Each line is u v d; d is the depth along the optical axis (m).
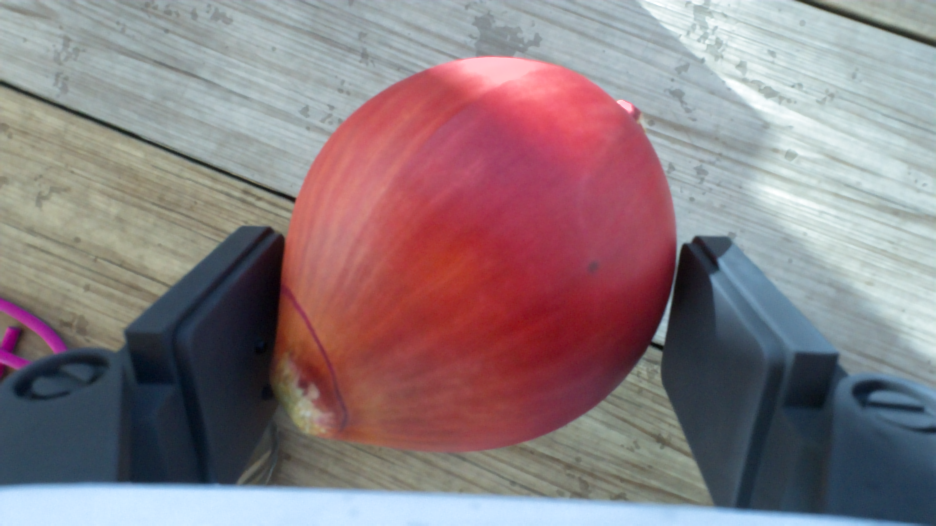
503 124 0.084
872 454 0.058
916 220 0.261
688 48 0.267
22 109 0.296
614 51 0.270
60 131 0.295
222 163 0.288
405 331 0.082
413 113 0.087
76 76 0.293
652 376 0.273
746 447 0.078
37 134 0.296
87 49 0.292
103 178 0.294
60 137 0.295
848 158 0.262
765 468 0.077
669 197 0.100
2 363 0.296
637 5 0.268
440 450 0.098
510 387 0.086
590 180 0.085
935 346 0.262
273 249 0.104
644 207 0.090
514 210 0.080
